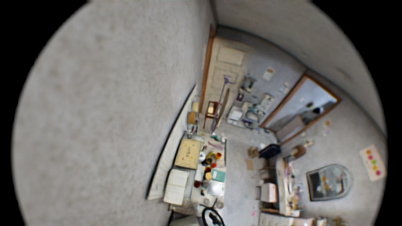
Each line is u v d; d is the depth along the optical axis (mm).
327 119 612
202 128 2417
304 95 1245
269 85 1505
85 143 73
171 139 415
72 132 51
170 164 487
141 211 256
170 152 444
